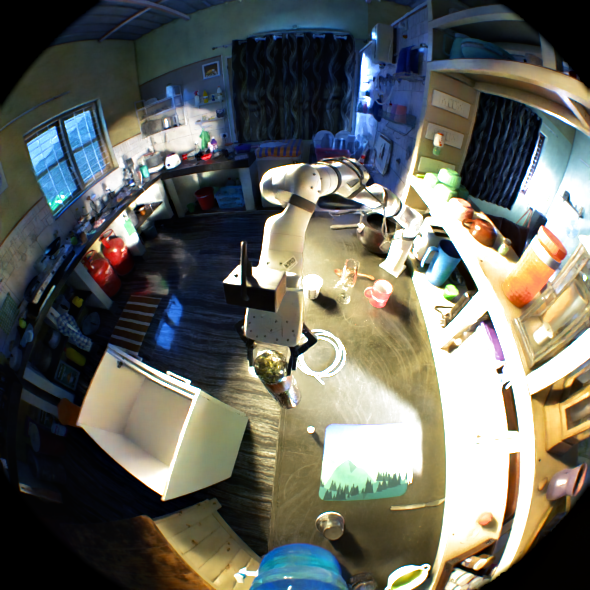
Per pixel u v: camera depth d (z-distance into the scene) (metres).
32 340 0.709
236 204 2.923
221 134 2.575
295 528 0.368
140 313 1.844
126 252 2.039
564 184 1.658
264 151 2.228
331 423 0.609
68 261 1.229
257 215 2.888
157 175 2.321
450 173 0.715
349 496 0.439
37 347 0.871
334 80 1.878
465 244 0.571
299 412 0.637
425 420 0.581
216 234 2.635
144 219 2.286
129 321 1.777
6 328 0.541
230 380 1.474
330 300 0.929
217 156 2.379
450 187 0.732
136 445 0.735
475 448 0.427
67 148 1.065
